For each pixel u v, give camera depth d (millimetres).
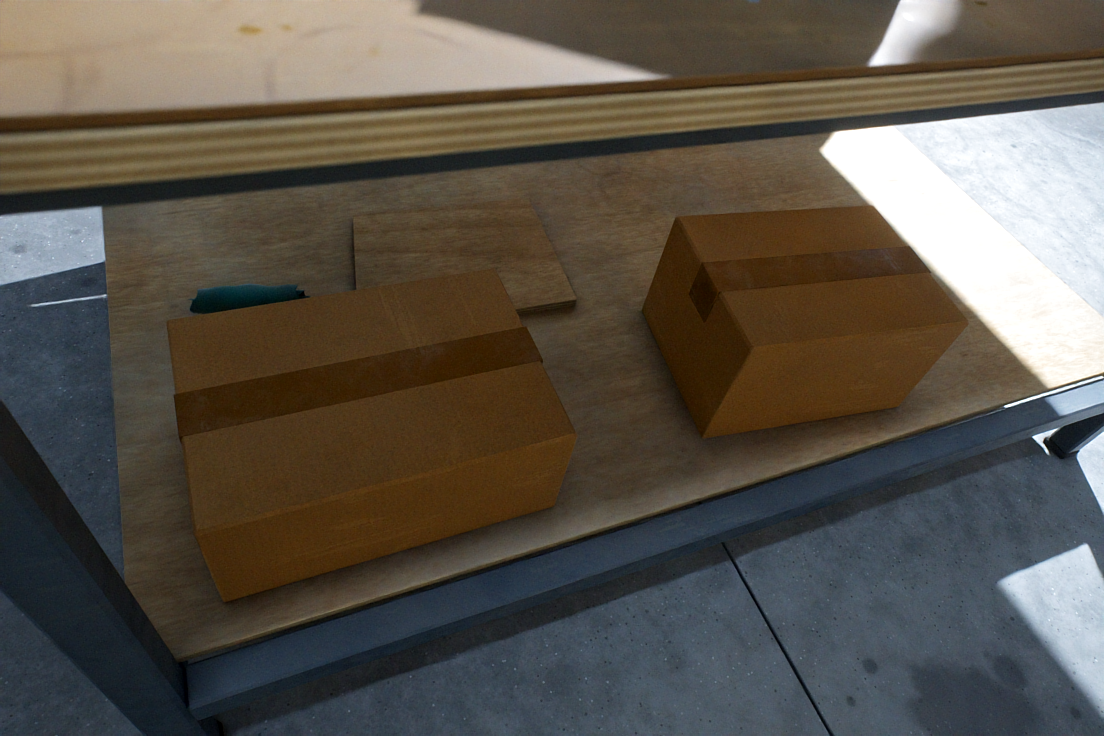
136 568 698
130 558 703
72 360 1076
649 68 272
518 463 707
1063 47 352
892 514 1149
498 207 1112
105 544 916
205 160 224
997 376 1078
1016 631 1055
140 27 232
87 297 1153
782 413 918
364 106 232
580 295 1038
